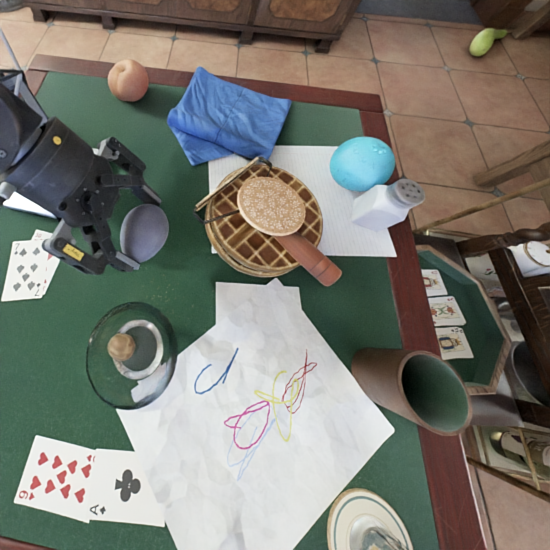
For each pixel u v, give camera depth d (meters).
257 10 1.545
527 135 1.435
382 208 0.376
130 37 1.776
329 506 0.291
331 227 0.431
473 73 1.644
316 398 0.332
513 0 1.697
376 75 1.631
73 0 1.665
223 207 0.406
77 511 0.288
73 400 0.330
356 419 0.323
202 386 0.337
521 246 0.773
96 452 0.308
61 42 1.749
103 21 1.769
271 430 0.318
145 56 1.694
